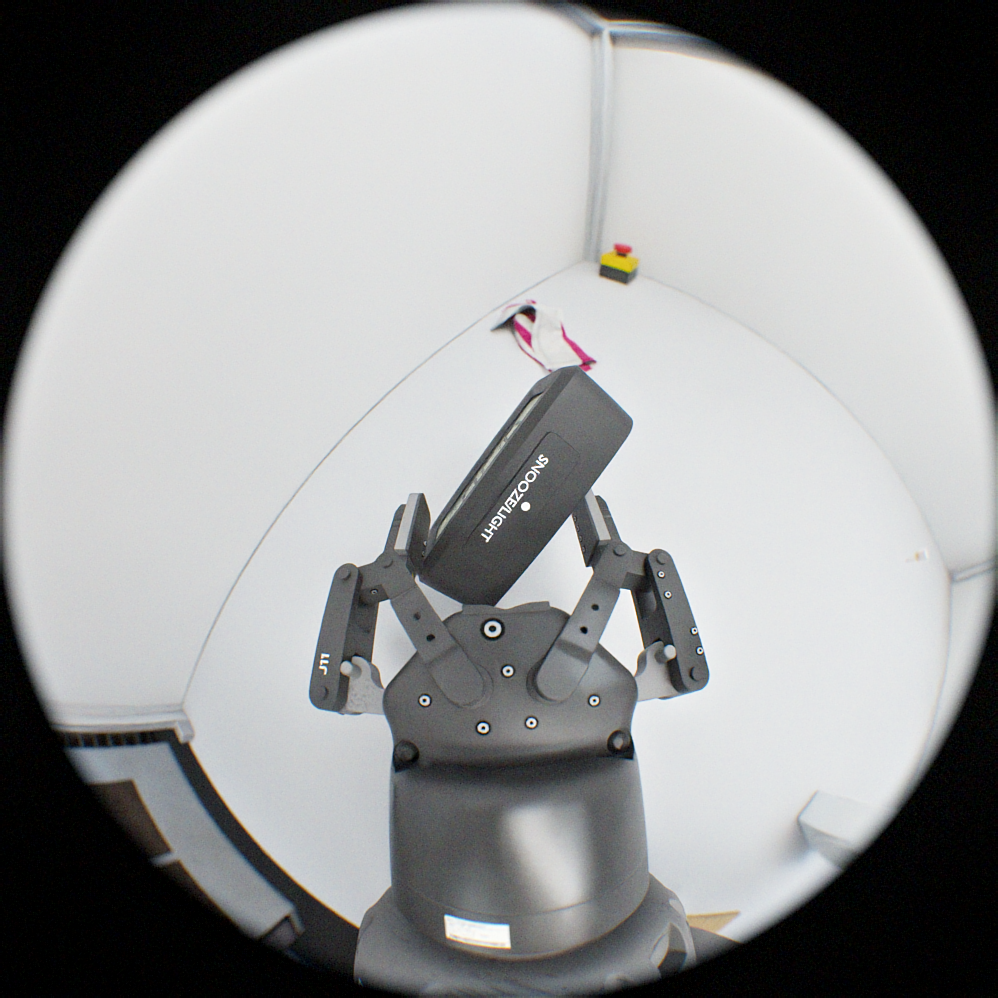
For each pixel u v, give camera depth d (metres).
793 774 0.086
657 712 0.166
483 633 0.082
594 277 0.440
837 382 0.266
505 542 0.122
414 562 0.115
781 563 0.198
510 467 0.114
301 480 0.281
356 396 0.289
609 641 0.198
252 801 0.112
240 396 0.166
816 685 0.130
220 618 0.221
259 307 0.135
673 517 0.234
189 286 0.071
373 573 0.103
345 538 0.253
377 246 0.183
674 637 0.075
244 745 0.152
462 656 0.069
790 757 0.101
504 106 0.100
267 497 0.246
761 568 0.201
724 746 0.136
